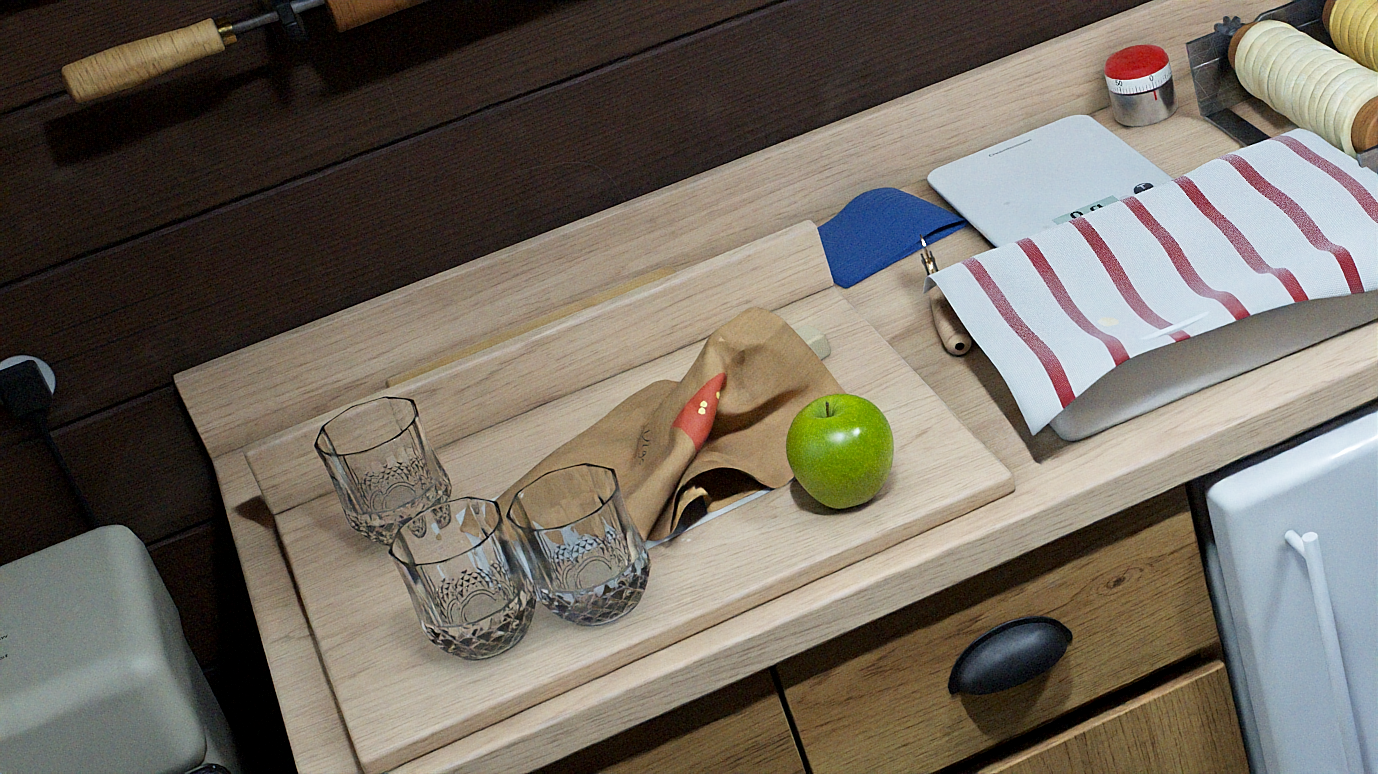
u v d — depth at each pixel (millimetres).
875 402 1918
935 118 2264
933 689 1824
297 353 2101
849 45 2219
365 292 2125
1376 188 1934
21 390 2011
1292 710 1931
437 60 2067
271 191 2056
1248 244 1943
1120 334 1840
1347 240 1883
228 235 2054
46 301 2014
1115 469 1799
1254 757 2025
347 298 2120
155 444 2102
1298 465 1843
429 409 1983
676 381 2007
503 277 2151
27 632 1886
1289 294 1834
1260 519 1836
